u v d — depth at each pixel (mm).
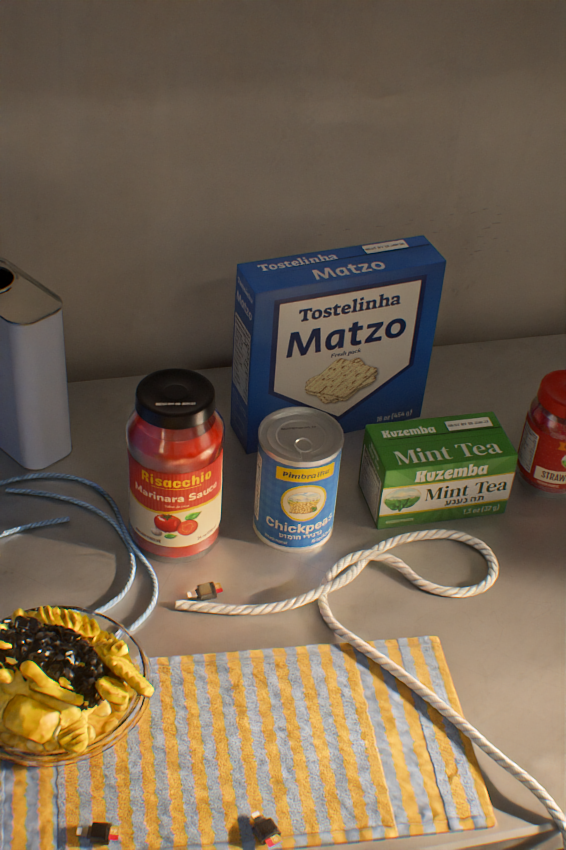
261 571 1090
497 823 906
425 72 1173
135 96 1119
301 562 1102
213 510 1076
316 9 1105
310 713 969
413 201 1266
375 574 1096
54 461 1180
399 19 1131
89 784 907
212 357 1336
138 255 1230
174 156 1168
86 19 1061
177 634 1029
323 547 1118
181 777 916
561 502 1183
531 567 1113
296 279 1107
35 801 893
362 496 1174
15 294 1099
